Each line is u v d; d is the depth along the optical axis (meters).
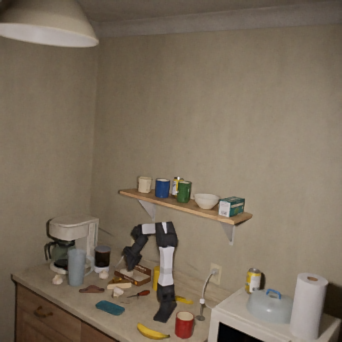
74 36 1.320
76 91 2.427
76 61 2.387
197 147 2.115
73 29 1.077
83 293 2.061
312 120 1.733
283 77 1.795
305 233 1.796
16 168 2.186
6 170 2.138
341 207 1.690
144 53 2.283
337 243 1.713
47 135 2.313
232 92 1.959
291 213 1.828
